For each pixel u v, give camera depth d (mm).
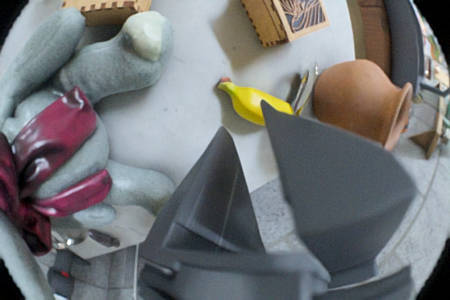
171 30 75
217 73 133
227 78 131
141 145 150
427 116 235
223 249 54
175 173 184
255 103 129
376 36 122
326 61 151
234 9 100
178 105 140
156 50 73
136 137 144
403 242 136
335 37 132
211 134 168
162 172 178
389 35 107
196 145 170
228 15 103
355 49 214
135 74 82
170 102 136
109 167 127
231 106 156
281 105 139
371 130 108
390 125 78
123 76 81
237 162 89
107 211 121
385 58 135
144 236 248
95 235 194
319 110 164
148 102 129
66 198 63
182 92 134
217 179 68
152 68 85
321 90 150
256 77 144
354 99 108
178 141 161
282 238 338
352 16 160
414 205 163
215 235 53
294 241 316
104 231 213
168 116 143
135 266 416
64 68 58
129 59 73
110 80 80
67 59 56
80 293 235
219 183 68
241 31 114
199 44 113
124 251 501
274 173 241
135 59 74
